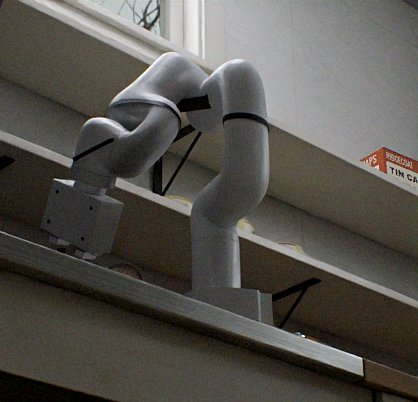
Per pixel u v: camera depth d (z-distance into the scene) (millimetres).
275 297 2831
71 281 1599
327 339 3034
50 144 2630
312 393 1885
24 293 1570
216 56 3120
